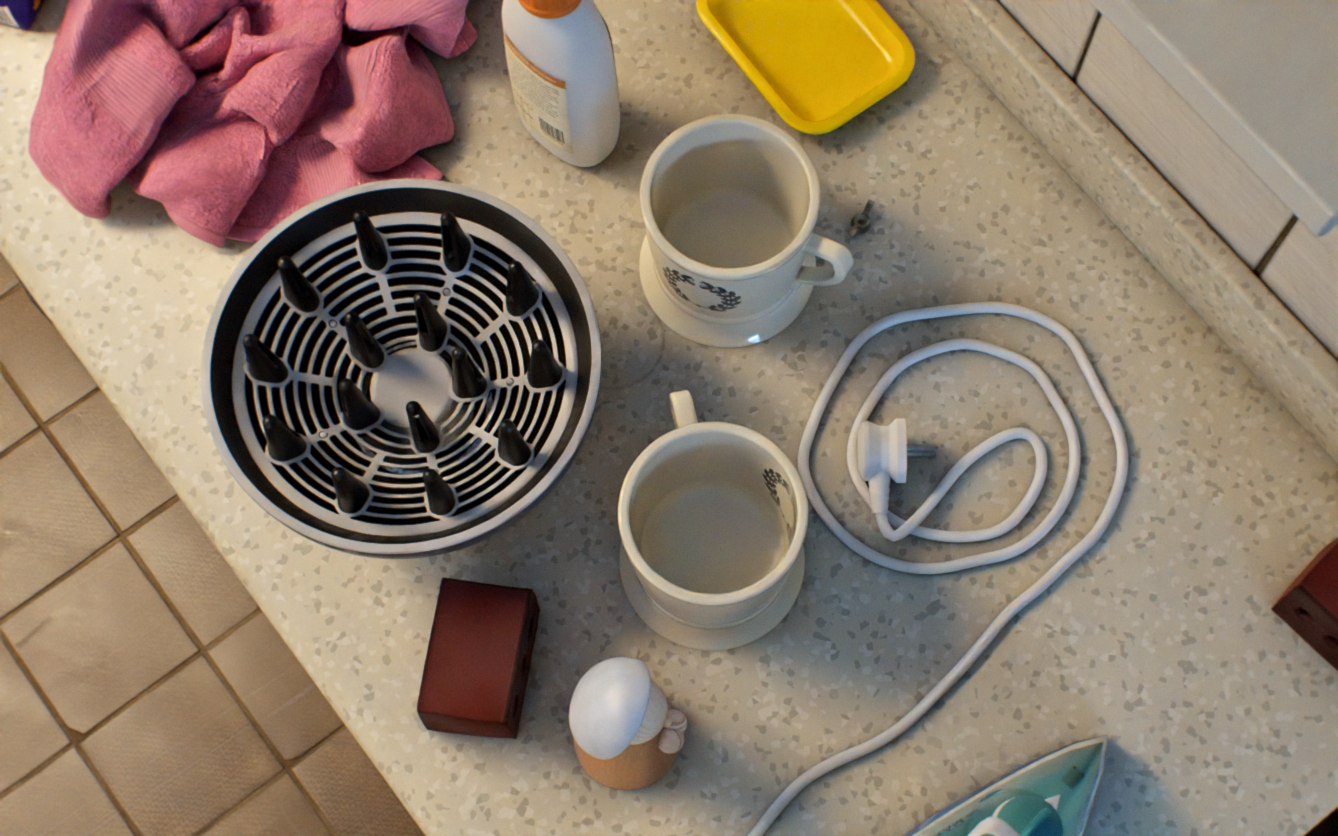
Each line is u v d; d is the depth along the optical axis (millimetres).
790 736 1083
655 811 1071
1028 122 1189
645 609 1101
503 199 1187
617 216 1183
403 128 1165
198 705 1979
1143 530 1119
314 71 1158
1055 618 1104
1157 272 1170
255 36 1162
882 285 1168
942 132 1200
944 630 1102
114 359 1156
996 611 1105
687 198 1158
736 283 1074
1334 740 1081
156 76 1146
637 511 1068
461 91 1210
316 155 1183
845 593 1109
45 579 2021
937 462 1133
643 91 1210
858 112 1186
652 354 1155
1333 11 636
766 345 1156
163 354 1157
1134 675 1093
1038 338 1157
